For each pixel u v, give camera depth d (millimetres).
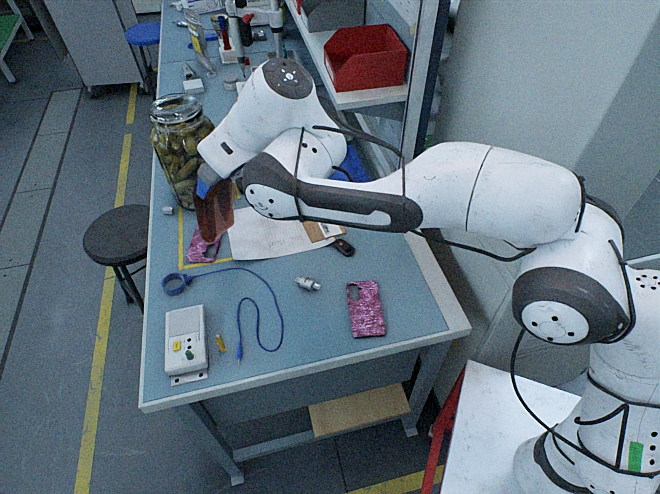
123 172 2557
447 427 1380
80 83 3277
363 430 1562
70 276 2038
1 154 2681
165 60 1843
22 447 1527
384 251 1115
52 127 2877
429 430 1492
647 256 950
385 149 1254
